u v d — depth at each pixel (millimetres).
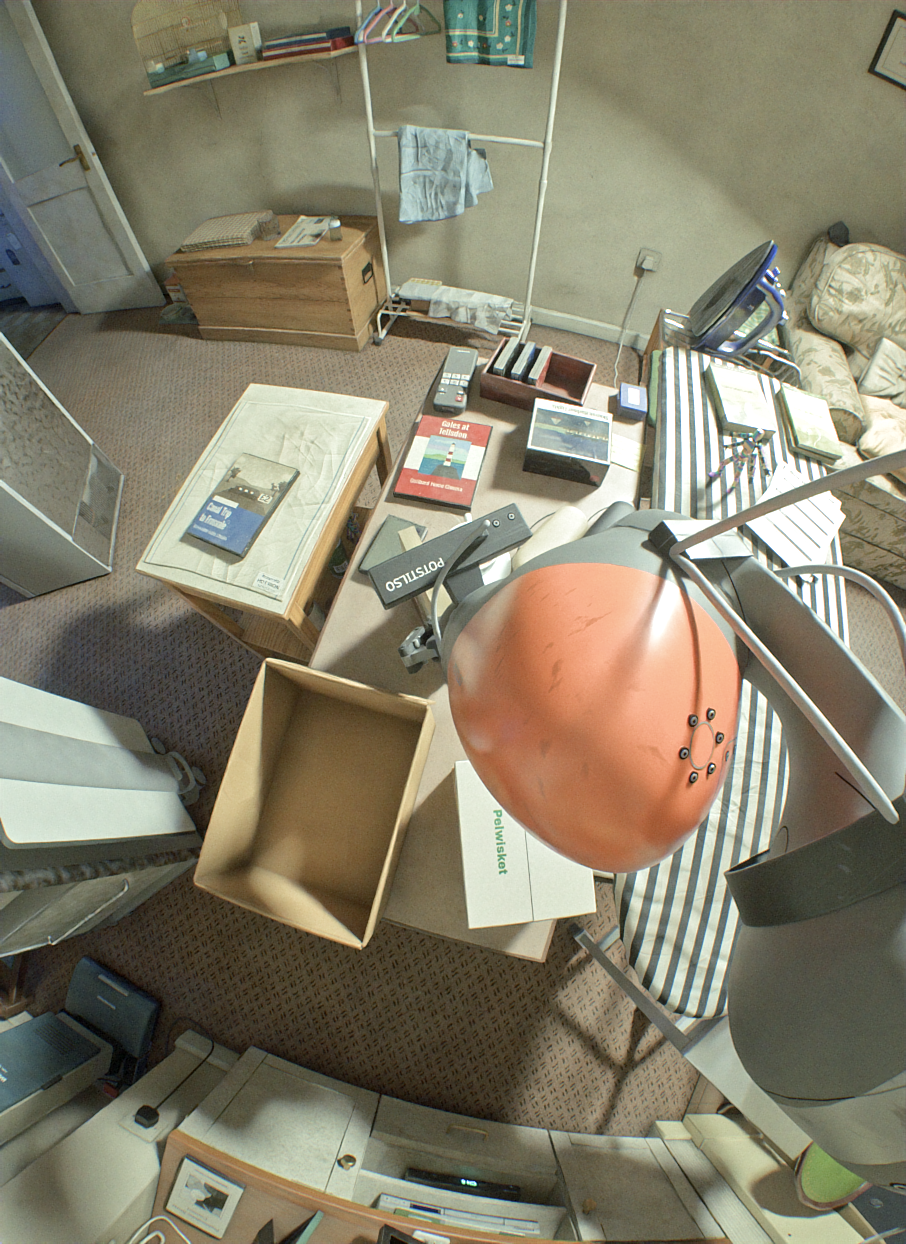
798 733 167
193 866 1187
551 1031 1025
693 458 746
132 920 1113
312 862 569
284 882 538
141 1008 956
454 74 1039
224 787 472
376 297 1905
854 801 120
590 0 704
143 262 1903
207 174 1518
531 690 149
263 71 1058
